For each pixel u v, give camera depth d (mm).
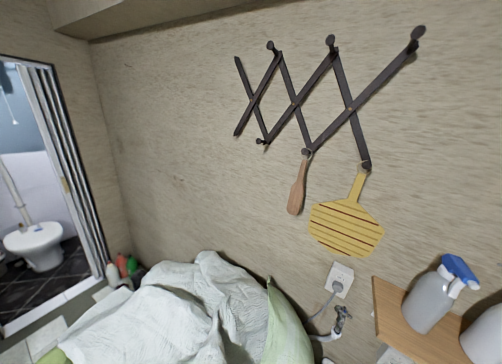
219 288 636
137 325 532
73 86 1208
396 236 511
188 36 723
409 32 387
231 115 714
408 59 399
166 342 508
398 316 455
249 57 604
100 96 1328
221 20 623
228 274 781
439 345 404
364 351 679
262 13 541
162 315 557
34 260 1694
